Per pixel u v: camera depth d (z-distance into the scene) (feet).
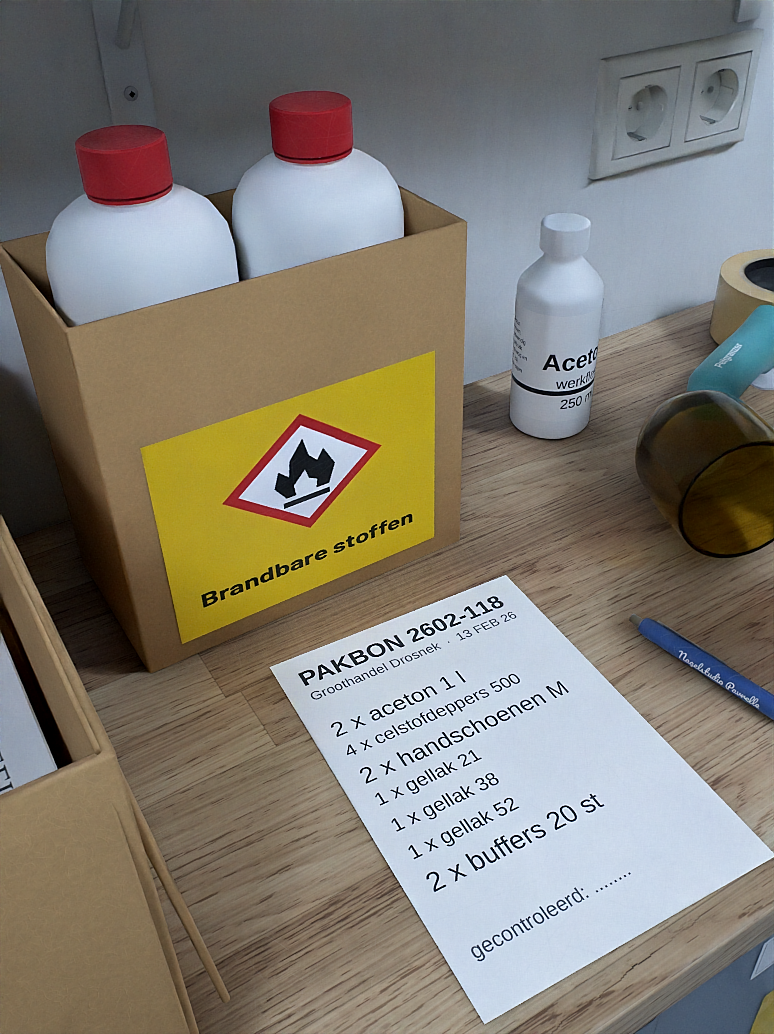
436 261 1.587
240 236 1.578
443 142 2.124
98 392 1.386
